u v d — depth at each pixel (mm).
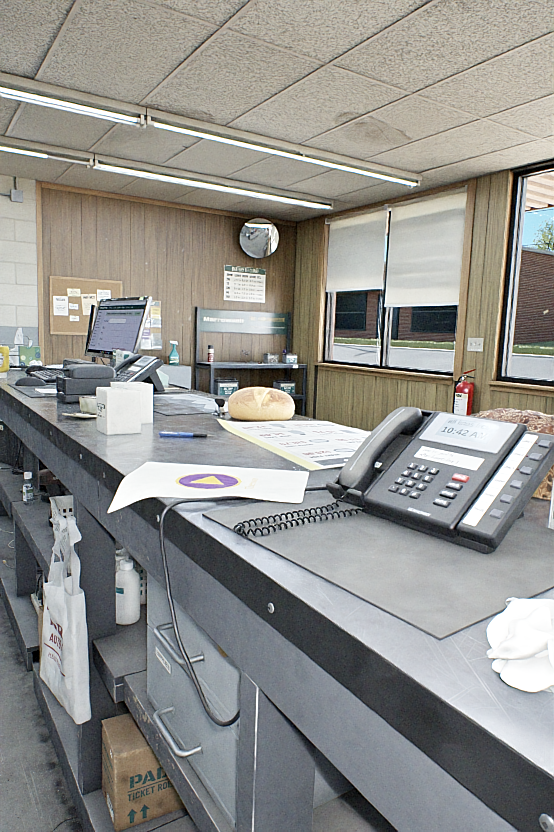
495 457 765
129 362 2461
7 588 2570
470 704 406
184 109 3704
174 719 1058
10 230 5587
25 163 5057
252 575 636
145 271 6342
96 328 3142
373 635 496
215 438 1381
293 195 5726
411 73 3081
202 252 6663
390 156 4519
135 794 1351
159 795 1381
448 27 2607
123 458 1133
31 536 2079
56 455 1502
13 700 1953
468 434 820
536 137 3954
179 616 1014
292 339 7473
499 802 372
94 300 6083
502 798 370
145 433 1412
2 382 2504
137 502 953
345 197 5908
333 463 1135
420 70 3041
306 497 899
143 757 1347
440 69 3020
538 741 370
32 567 2509
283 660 601
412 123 3790
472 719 391
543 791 345
